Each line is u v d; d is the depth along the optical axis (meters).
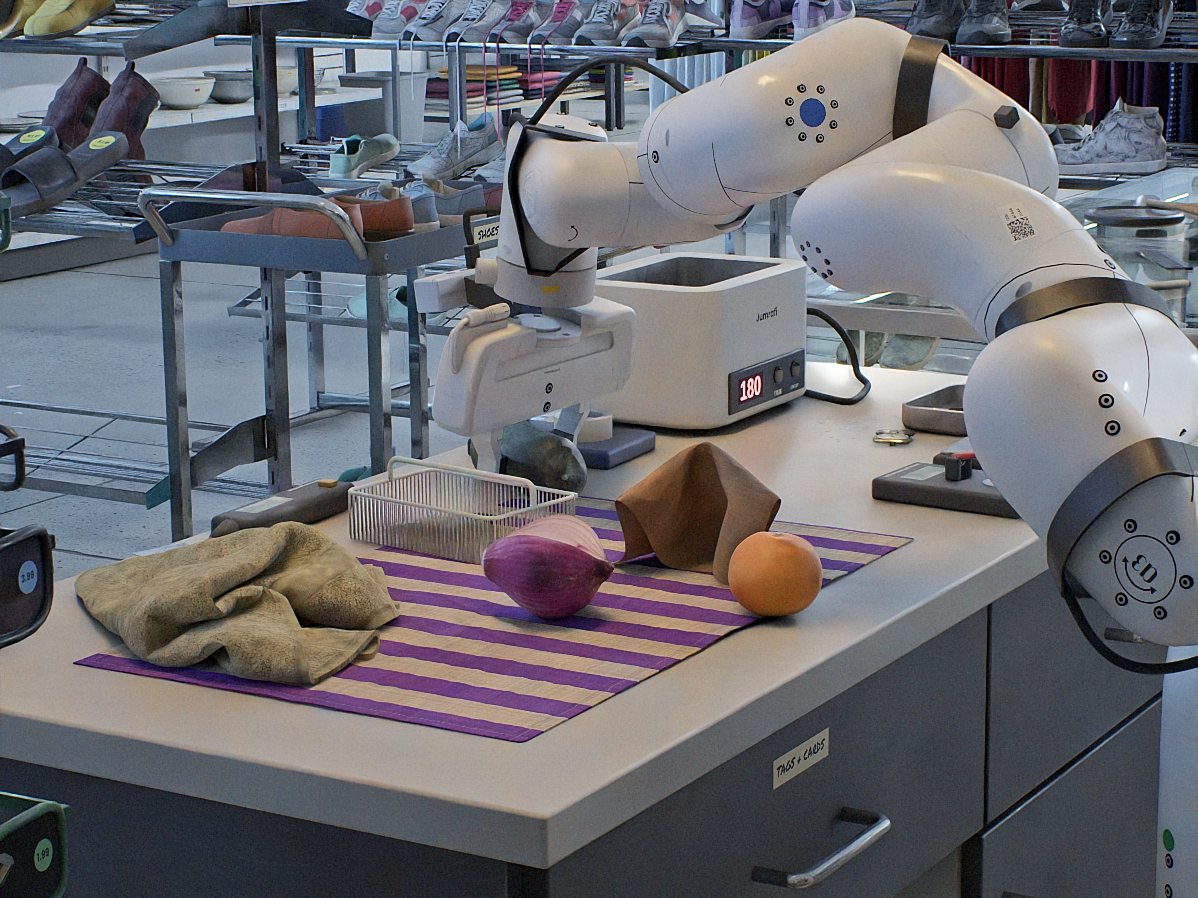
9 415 7.024
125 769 1.523
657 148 1.769
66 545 5.672
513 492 1.955
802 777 1.671
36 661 1.657
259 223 4.202
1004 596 1.930
